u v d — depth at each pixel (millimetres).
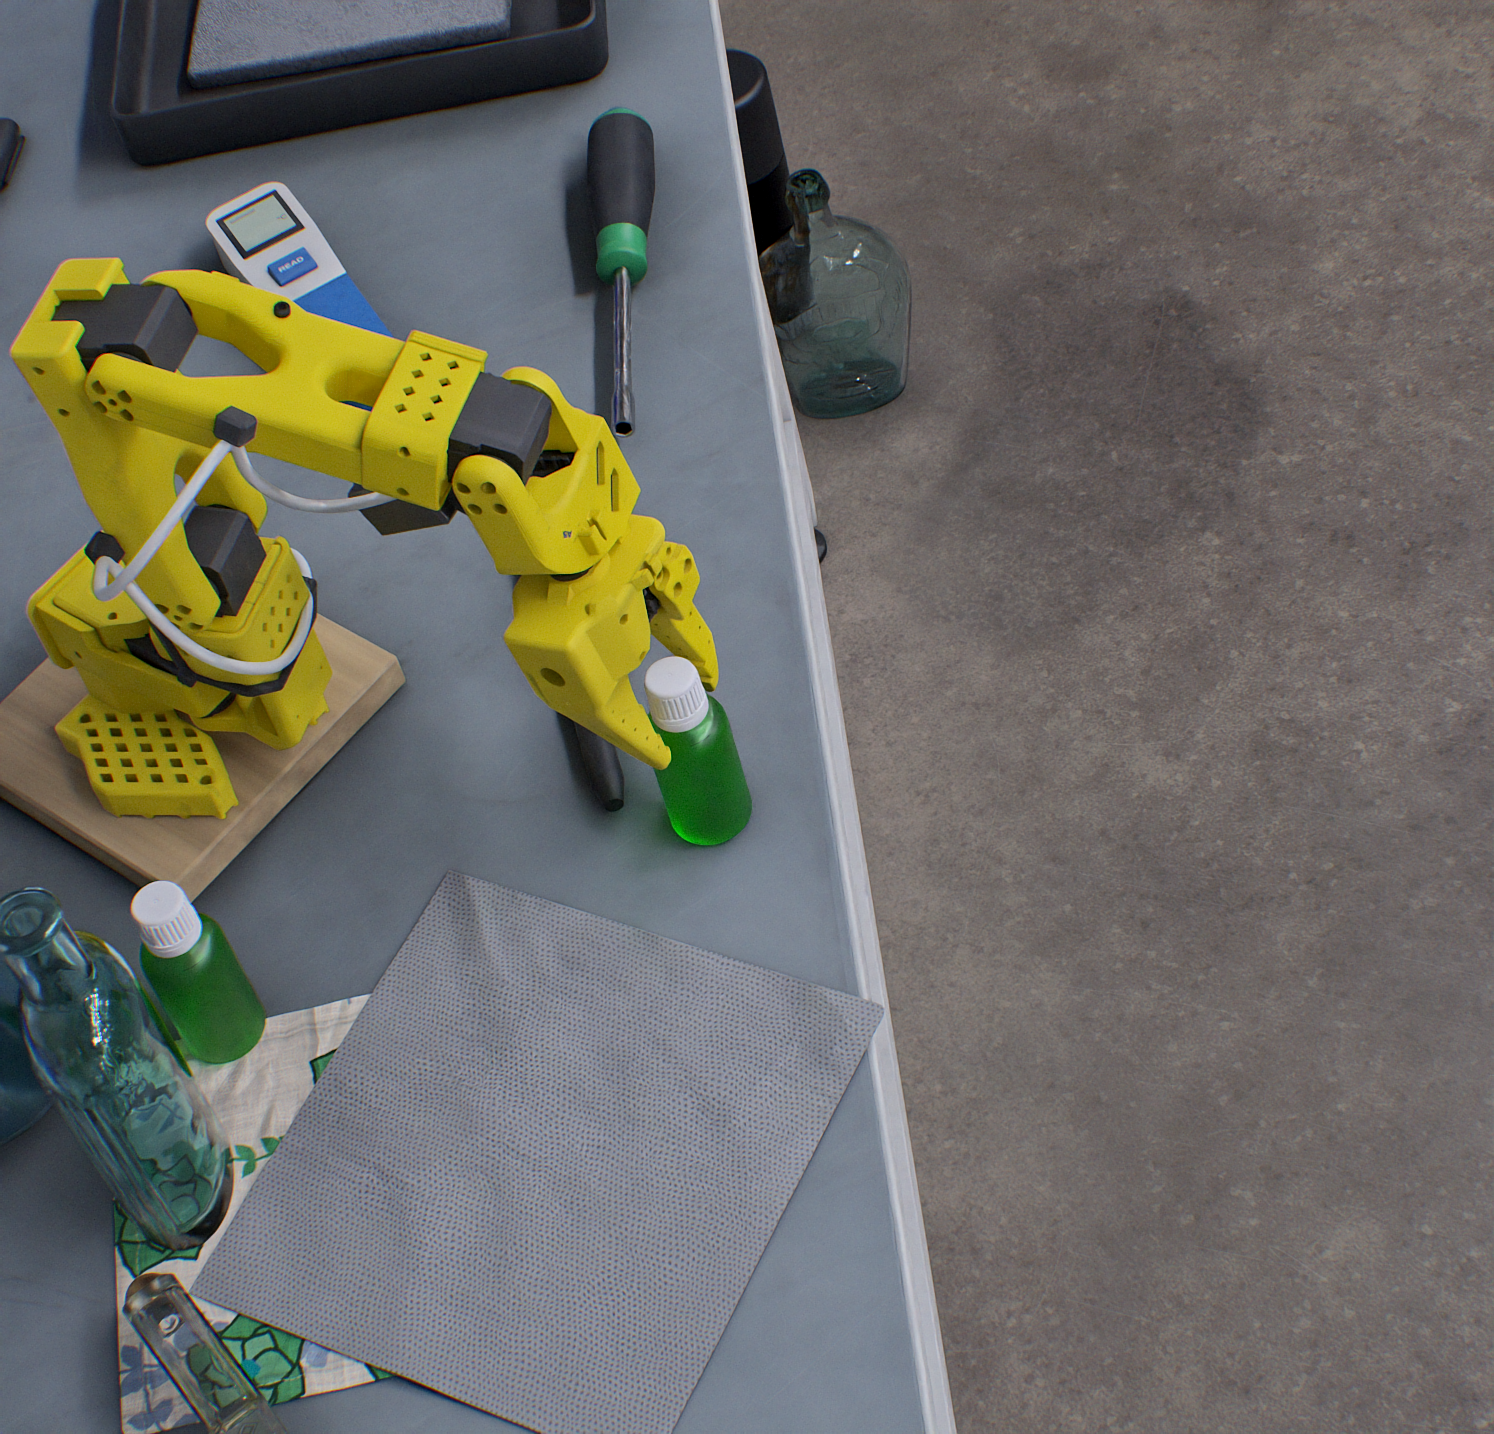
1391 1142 1977
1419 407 2365
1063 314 2497
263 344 1092
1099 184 2585
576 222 1478
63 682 1326
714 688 1204
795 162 2672
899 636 2316
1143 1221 1974
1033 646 2287
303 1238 1146
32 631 1374
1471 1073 1998
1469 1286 1905
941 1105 2055
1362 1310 1908
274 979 1228
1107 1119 2026
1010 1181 2010
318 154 1546
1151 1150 2005
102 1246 1164
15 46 1652
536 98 1543
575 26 1516
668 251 1453
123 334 1080
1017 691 2263
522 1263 1124
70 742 1285
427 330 1450
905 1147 1853
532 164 1511
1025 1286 1961
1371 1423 1861
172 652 1210
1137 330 2471
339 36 1578
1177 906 2120
